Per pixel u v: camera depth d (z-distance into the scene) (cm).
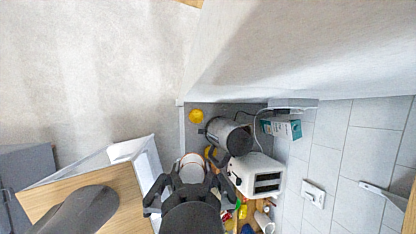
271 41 6.1
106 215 56.8
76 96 113.4
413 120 32.3
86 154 122.2
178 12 126.7
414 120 32.2
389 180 35.9
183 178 22.7
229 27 5.7
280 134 57.0
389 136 35.5
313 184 54.2
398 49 7.4
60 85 109.4
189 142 58.3
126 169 63.5
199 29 11.9
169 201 15.4
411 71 11.9
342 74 12.3
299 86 18.5
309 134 54.7
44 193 55.6
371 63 9.5
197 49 13.2
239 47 6.7
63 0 102.8
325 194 50.2
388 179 36.0
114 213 64.1
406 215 22.4
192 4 126.9
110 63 116.8
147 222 71.1
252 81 14.9
